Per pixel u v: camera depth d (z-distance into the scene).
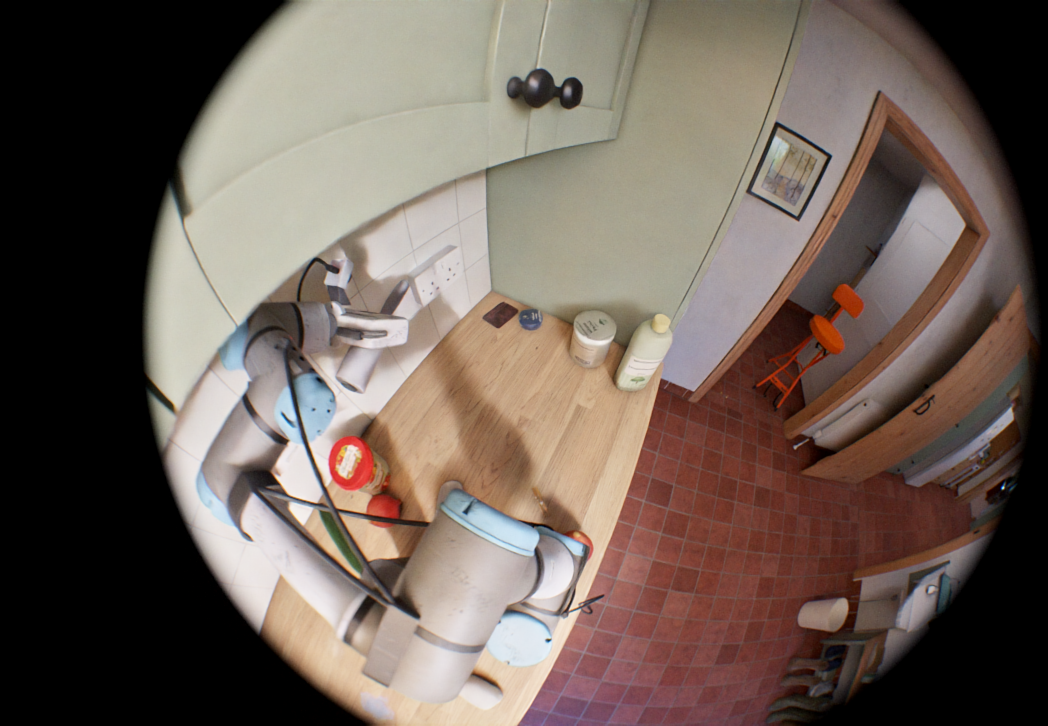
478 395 0.611
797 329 2.742
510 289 0.831
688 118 0.361
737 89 0.289
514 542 0.128
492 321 0.769
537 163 0.521
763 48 0.212
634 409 0.668
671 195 0.476
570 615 0.319
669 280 0.609
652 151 0.429
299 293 0.195
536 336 0.770
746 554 1.074
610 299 0.713
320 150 0.058
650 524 1.196
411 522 0.148
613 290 0.689
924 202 0.768
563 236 0.633
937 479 1.152
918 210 0.839
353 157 0.077
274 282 0.061
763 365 2.183
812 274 2.638
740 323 1.258
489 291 0.855
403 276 0.471
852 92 0.375
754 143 0.343
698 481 1.399
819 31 0.274
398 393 0.556
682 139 0.393
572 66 0.202
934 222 0.687
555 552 0.247
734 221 0.953
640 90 0.352
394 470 0.434
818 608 0.620
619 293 0.689
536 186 0.562
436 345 0.678
